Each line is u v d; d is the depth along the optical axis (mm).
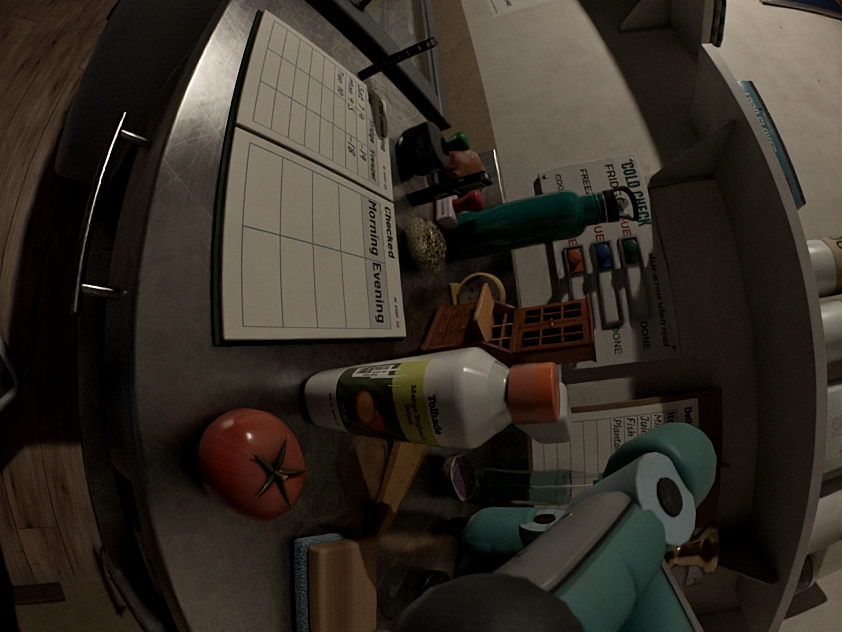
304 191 256
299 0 261
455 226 499
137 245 146
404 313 387
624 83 537
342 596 192
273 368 222
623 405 473
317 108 276
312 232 261
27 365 417
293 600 183
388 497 284
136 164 238
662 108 501
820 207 340
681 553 314
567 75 594
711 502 381
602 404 488
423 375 193
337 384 223
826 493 224
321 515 231
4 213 346
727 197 421
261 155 217
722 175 416
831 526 188
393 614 271
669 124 495
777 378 325
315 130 272
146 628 282
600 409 489
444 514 398
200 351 173
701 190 467
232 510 141
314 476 235
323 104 284
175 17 258
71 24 355
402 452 310
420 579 325
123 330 145
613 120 547
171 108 166
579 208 444
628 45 530
